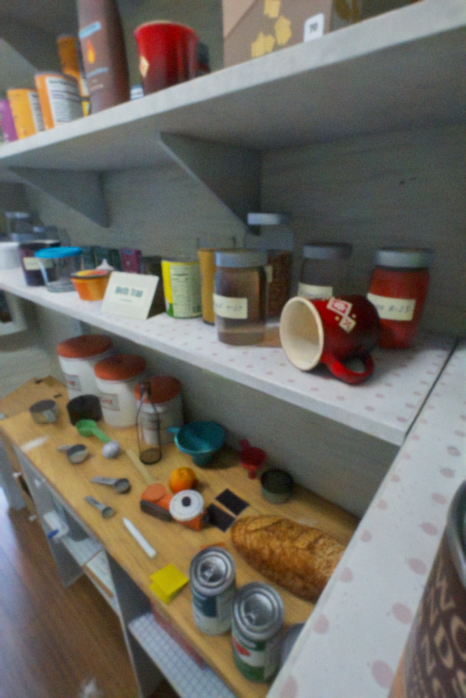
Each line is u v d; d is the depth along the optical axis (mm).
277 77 268
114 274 647
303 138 509
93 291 701
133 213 915
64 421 1086
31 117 675
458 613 73
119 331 570
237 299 432
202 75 538
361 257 559
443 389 357
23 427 1059
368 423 315
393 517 212
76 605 1393
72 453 931
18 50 743
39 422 1069
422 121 414
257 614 469
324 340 355
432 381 374
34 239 799
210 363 439
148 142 522
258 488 818
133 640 979
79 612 1369
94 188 946
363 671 143
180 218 805
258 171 618
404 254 399
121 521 737
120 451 949
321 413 347
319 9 287
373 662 145
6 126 747
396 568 183
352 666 144
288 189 604
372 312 386
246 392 851
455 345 484
